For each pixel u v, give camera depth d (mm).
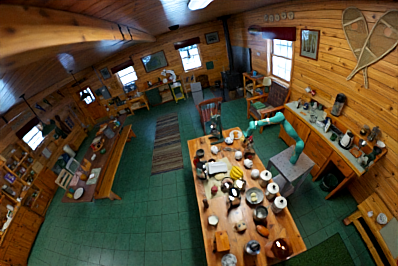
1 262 1050
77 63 2175
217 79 5667
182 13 1630
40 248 1844
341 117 1234
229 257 840
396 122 467
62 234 2140
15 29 193
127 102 5474
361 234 649
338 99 1157
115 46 2669
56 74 1881
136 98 5366
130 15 957
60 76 2432
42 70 1079
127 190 2800
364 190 904
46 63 961
